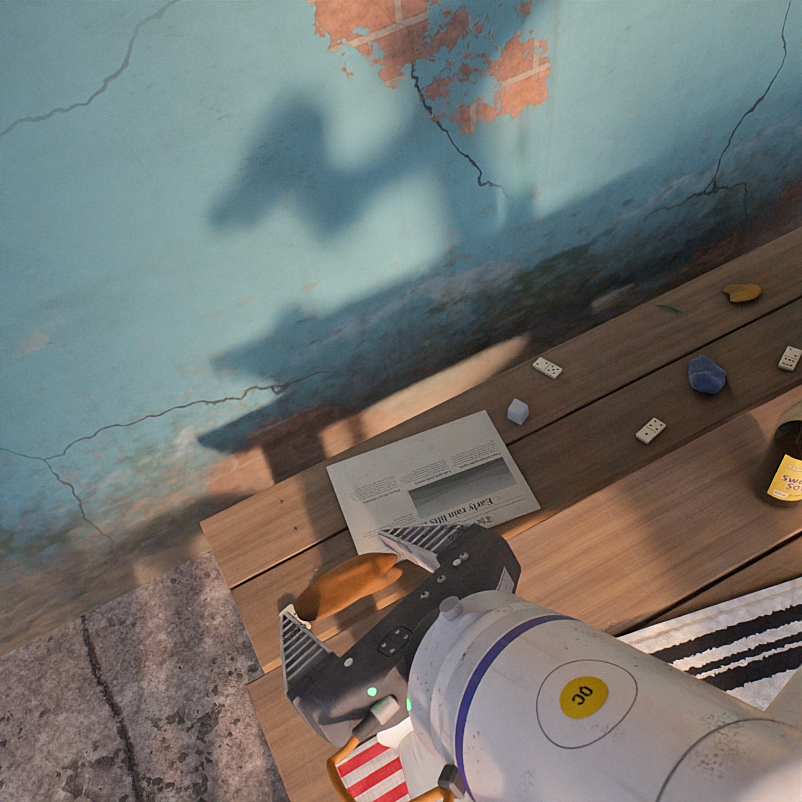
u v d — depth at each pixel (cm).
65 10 94.3
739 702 31.6
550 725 33.1
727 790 27.1
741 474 92.1
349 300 146.0
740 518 88.8
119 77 101.7
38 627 167.9
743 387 136.3
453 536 56.0
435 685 39.8
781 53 157.0
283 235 129.3
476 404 140.0
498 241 154.5
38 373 125.5
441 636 40.9
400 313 155.0
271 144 117.4
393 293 150.3
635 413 135.3
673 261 187.7
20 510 143.4
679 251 186.1
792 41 156.3
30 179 105.0
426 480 130.7
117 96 103.1
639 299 191.9
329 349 152.3
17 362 122.5
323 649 52.0
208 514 169.3
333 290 142.5
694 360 138.6
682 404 135.4
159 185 113.6
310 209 128.3
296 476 134.7
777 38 153.7
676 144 160.2
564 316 182.0
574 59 133.7
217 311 133.4
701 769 28.1
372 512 128.1
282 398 155.5
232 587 123.8
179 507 163.2
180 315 130.4
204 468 158.7
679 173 166.8
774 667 78.6
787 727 29.9
